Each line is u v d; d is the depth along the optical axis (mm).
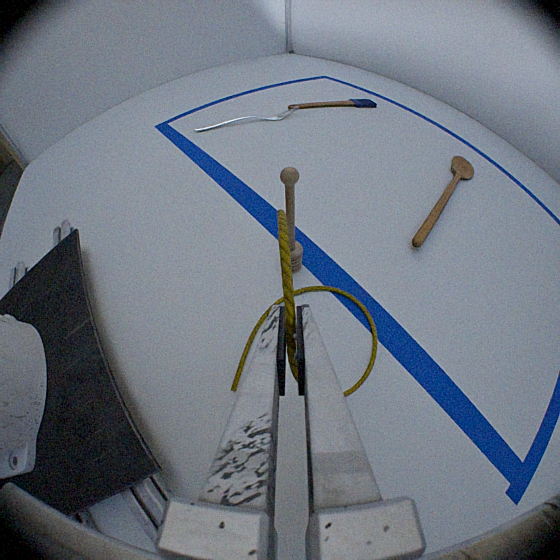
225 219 275
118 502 122
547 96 283
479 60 370
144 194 310
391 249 251
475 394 169
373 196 292
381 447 157
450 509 116
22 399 110
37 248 274
